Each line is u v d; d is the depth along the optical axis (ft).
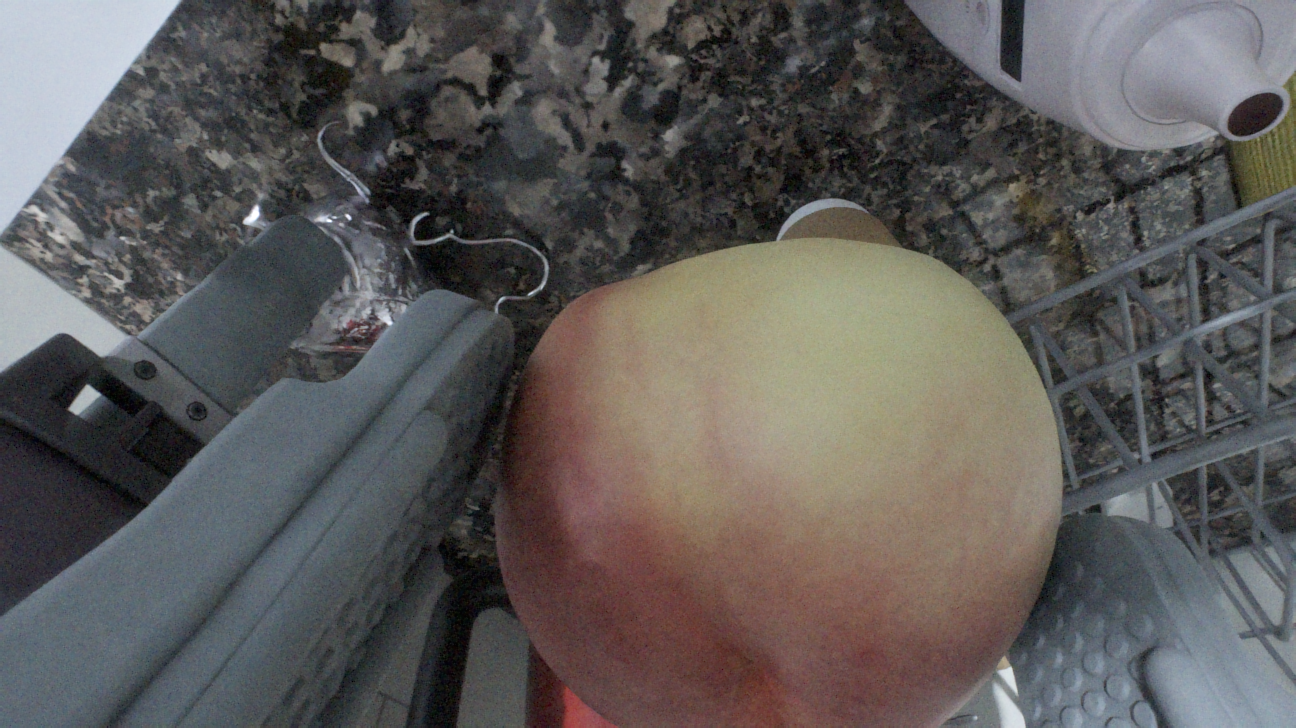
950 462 0.203
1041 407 0.236
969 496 0.202
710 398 0.222
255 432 0.165
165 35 0.695
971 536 0.201
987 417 0.212
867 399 0.208
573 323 0.290
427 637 0.955
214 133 0.776
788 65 0.713
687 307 0.254
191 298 0.486
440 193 0.832
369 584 0.189
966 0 0.461
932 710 0.219
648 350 0.248
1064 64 0.331
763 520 0.205
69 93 1.102
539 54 0.714
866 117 0.748
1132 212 0.804
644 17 0.685
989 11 0.424
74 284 0.945
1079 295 0.896
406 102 0.752
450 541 1.361
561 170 0.808
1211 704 0.174
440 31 0.697
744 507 0.207
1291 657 1.159
